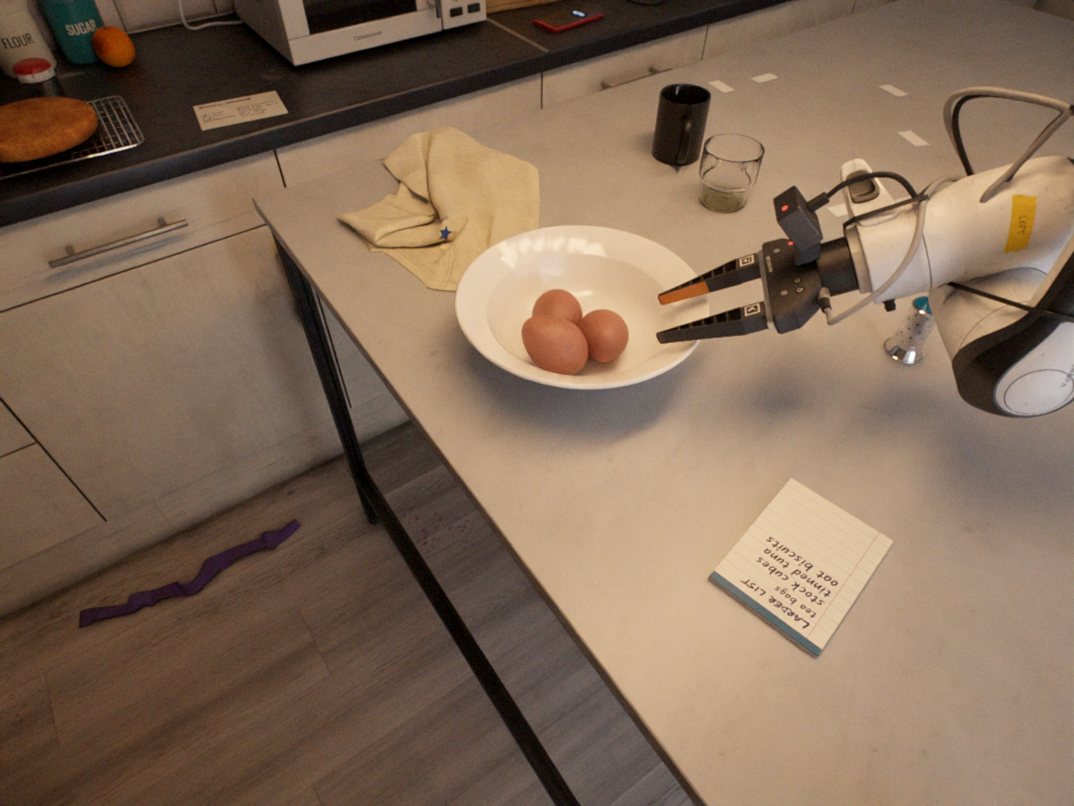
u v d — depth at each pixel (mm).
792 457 693
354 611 1532
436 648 1474
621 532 634
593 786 1291
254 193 1251
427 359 793
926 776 494
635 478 676
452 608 1309
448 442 708
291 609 1535
